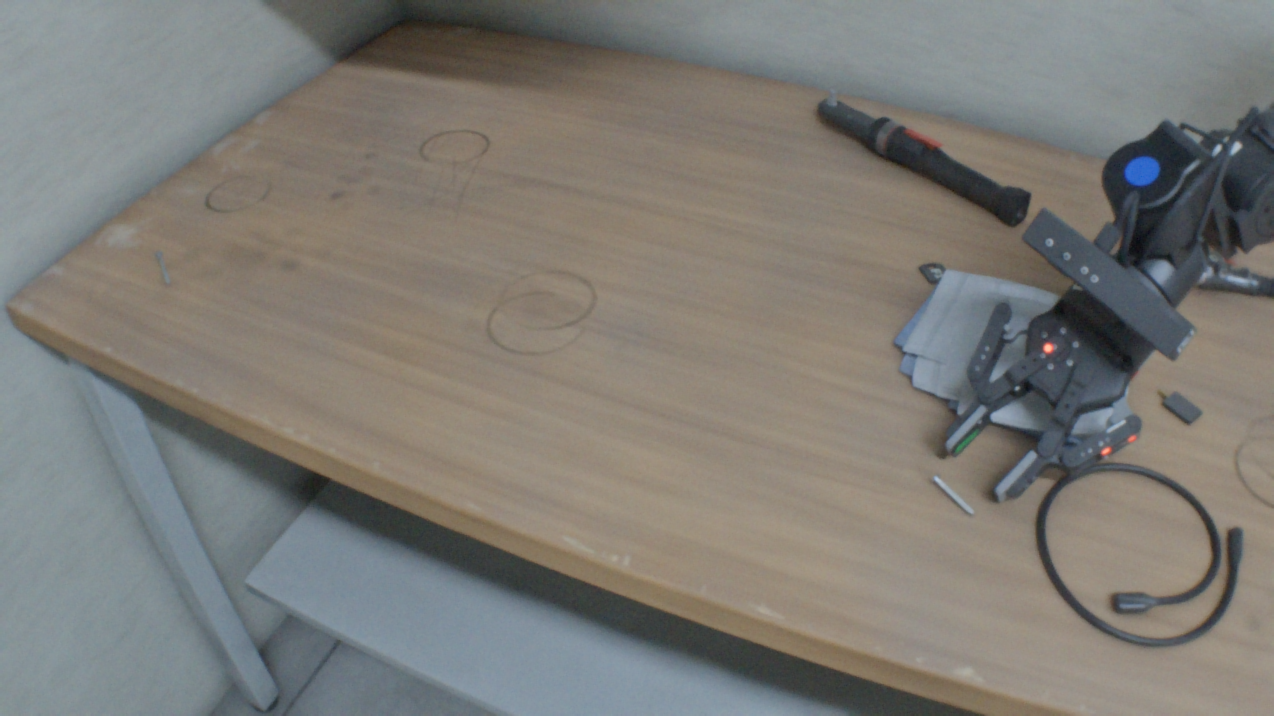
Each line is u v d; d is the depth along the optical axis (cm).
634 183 94.8
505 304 80.3
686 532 62.5
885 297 81.4
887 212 91.4
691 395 72.3
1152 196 56.3
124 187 93.7
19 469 88.2
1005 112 105.0
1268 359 75.5
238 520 126.4
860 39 107.3
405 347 76.2
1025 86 102.0
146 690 113.8
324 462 68.2
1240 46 87.7
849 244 87.2
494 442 68.5
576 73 114.3
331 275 83.5
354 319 78.8
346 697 131.9
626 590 61.5
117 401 90.7
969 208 92.4
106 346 76.1
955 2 99.8
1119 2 91.5
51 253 86.5
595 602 122.5
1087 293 61.6
